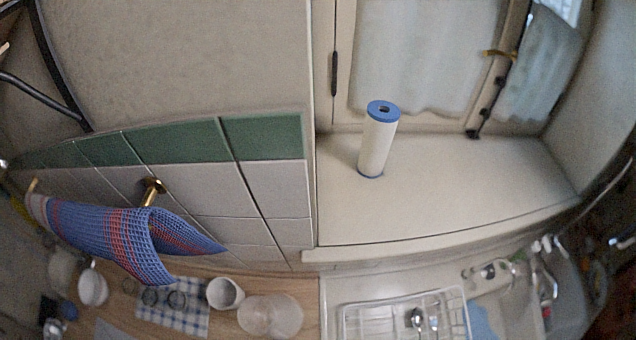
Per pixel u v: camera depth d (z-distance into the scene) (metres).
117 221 0.153
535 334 0.283
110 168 0.182
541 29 0.255
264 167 0.184
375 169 0.448
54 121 0.125
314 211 0.266
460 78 0.409
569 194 0.376
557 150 0.477
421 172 0.480
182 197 0.225
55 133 0.138
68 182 0.210
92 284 0.399
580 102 0.330
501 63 0.373
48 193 0.256
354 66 0.425
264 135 0.156
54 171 0.186
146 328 0.383
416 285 0.503
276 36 0.109
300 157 0.176
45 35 0.052
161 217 0.199
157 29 0.093
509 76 0.401
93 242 0.151
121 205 0.253
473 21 0.301
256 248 0.359
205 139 0.157
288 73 0.128
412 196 0.435
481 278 0.478
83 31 0.074
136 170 0.185
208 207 0.242
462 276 0.491
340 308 0.490
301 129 0.153
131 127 0.143
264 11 0.097
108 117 0.138
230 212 0.251
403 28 0.353
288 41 0.111
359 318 0.467
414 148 0.538
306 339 0.422
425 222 0.390
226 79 0.128
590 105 0.283
